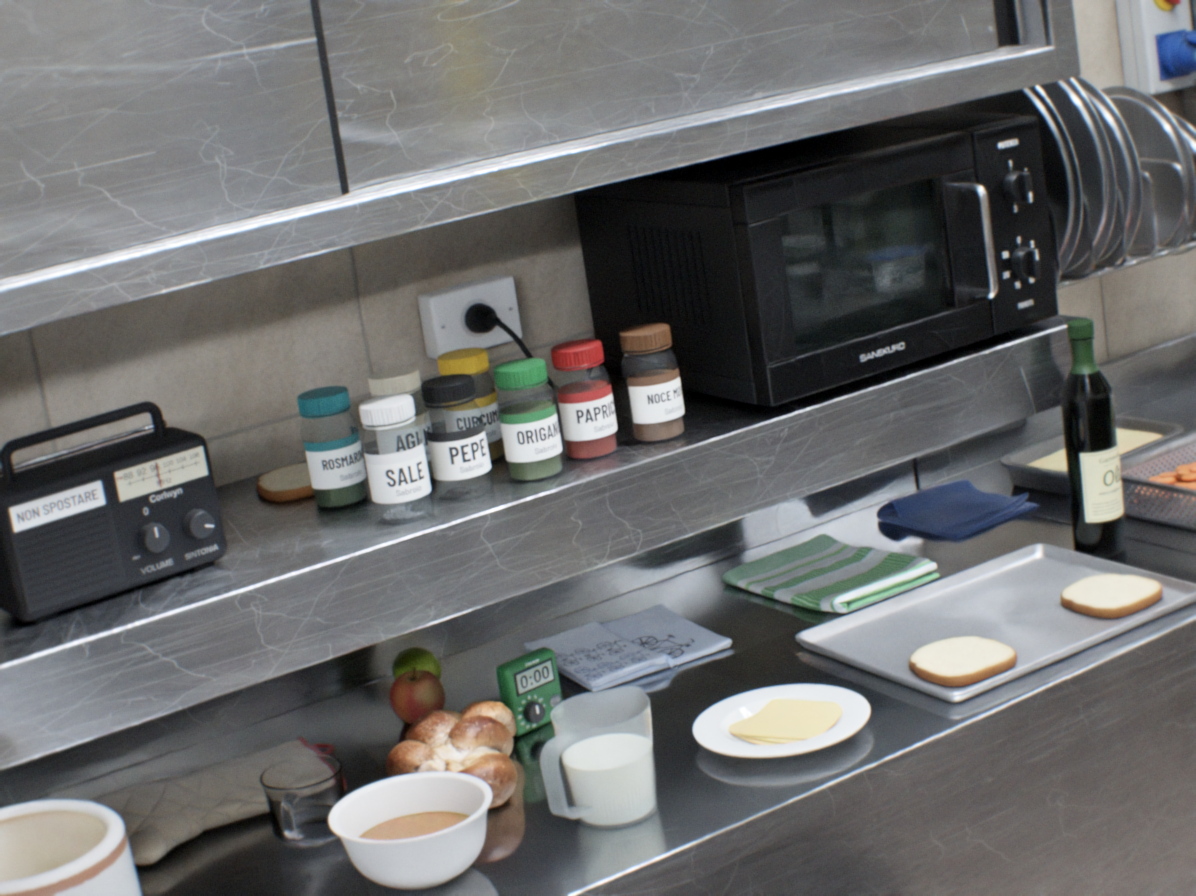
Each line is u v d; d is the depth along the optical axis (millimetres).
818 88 2443
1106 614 2500
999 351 2646
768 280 2437
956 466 3149
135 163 1993
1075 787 2462
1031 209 2646
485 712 2358
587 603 2823
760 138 2363
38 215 1947
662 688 2510
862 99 2435
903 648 2516
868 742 2274
